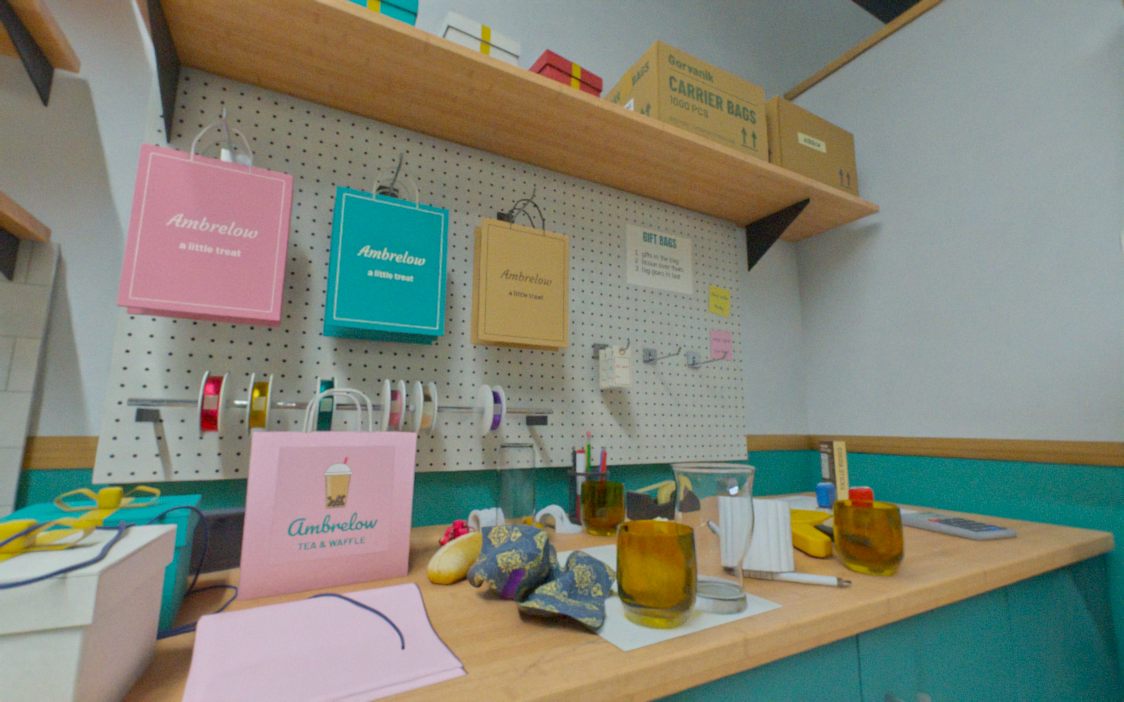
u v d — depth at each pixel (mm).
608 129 945
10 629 258
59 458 681
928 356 1203
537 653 399
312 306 828
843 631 500
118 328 703
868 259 1352
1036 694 709
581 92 863
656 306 1193
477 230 908
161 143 756
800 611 495
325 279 843
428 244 818
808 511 883
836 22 1859
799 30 1730
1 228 633
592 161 1060
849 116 1434
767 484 1354
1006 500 1050
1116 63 956
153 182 649
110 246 743
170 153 662
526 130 951
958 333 1152
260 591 519
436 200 958
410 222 808
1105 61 969
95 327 722
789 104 1183
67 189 727
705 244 1303
